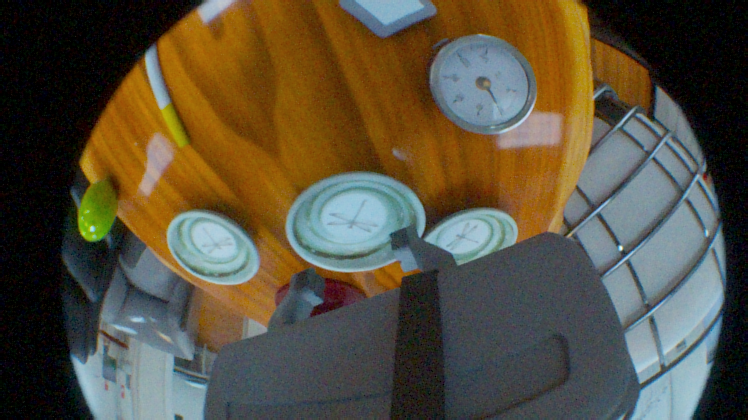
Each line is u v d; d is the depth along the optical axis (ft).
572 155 0.419
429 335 0.202
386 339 0.234
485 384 0.173
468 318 0.213
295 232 0.484
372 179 0.392
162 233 0.411
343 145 0.391
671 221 0.783
